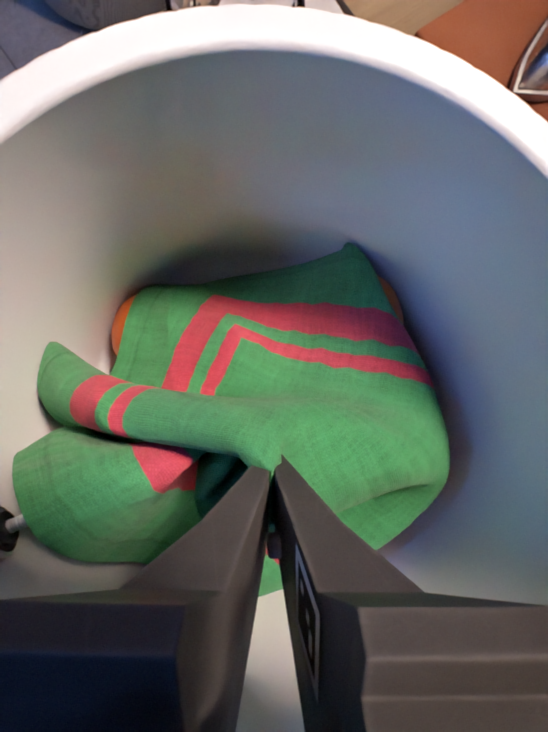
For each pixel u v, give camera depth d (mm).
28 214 121
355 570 73
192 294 222
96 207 144
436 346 206
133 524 149
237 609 79
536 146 102
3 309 138
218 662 67
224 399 137
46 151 107
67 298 176
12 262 130
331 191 165
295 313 201
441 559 172
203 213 190
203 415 124
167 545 188
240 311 210
